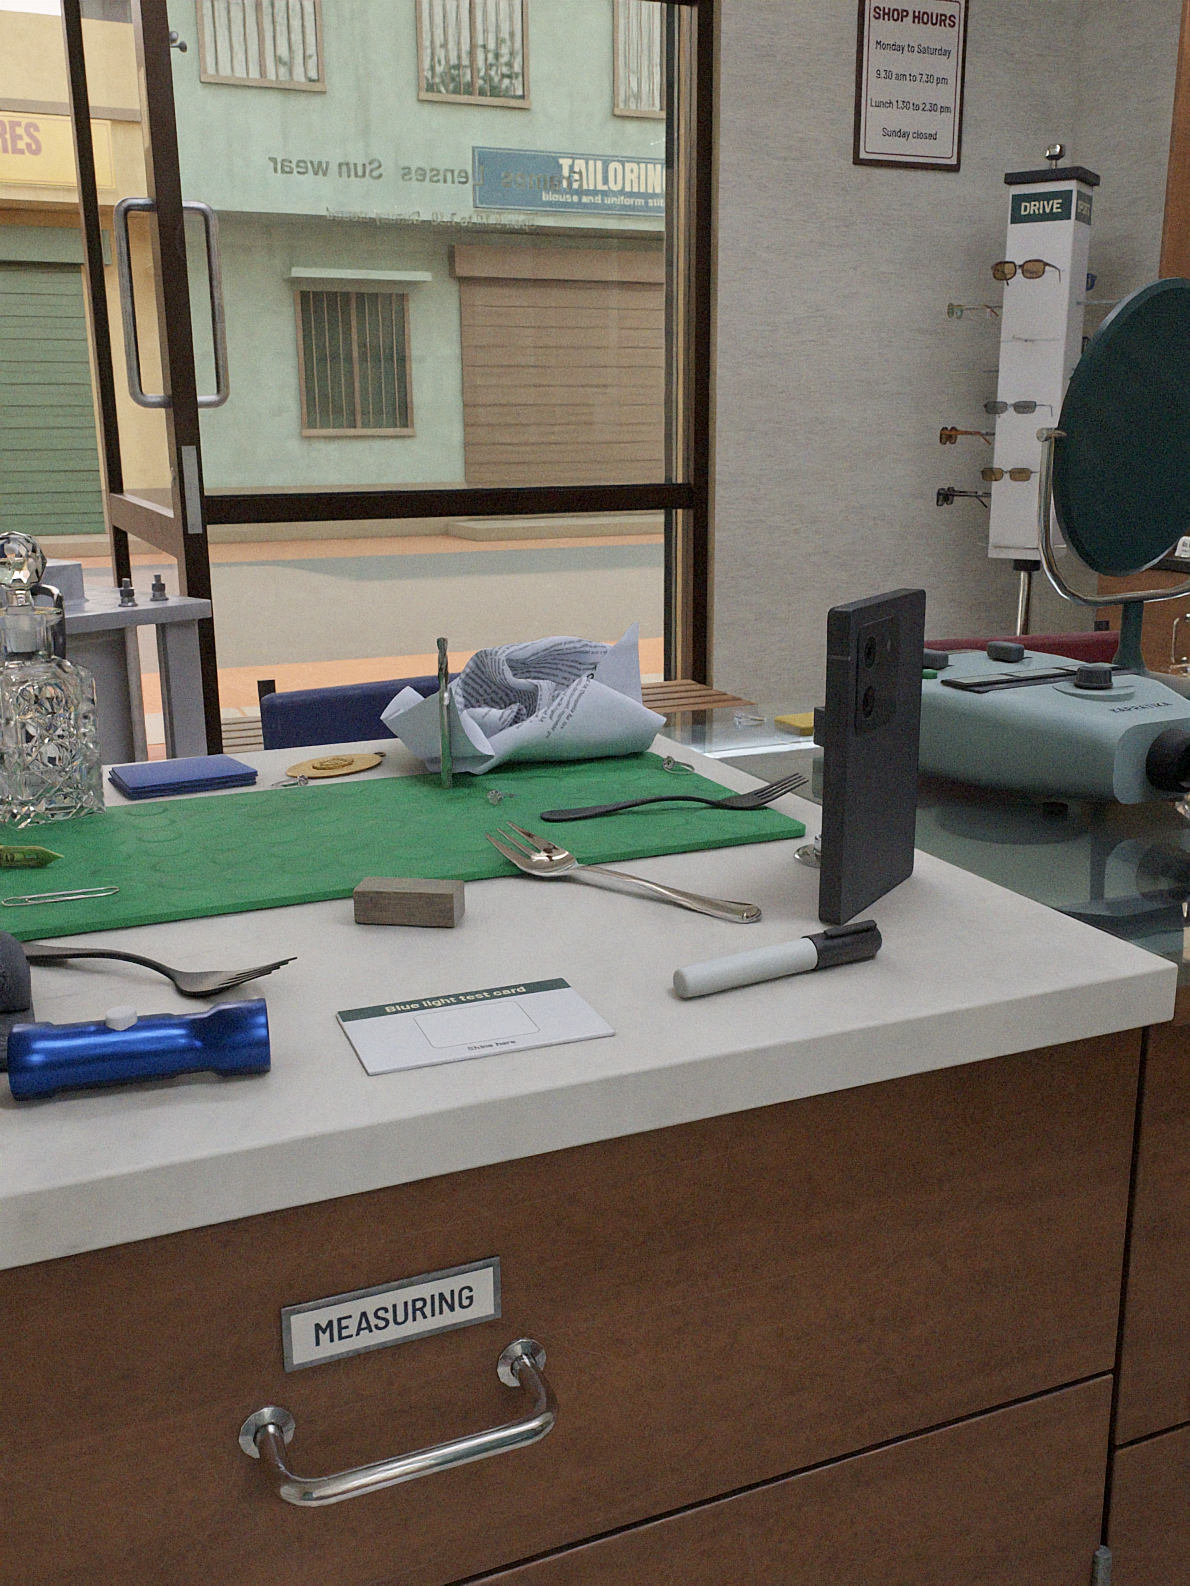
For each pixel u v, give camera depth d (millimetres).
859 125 3801
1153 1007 595
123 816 807
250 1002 503
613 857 734
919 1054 552
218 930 642
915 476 4116
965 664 931
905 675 669
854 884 647
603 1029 531
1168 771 786
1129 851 3743
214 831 777
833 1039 534
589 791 854
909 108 3846
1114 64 3911
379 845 749
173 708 2223
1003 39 3924
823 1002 559
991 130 3970
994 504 3863
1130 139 3885
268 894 674
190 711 2246
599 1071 502
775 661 4068
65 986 580
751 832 768
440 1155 481
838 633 611
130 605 2157
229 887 684
